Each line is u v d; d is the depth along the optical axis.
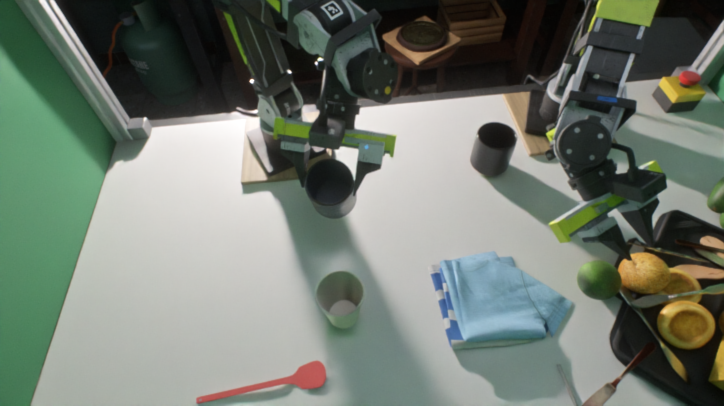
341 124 0.574
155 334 0.734
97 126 0.941
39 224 0.734
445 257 0.801
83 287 0.791
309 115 1.027
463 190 0.892
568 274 0.772
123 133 0.992
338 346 0.711
